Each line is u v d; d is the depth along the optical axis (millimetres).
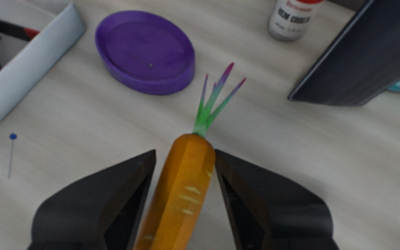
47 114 215
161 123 216
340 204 193
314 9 220
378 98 236
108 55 222
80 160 200
